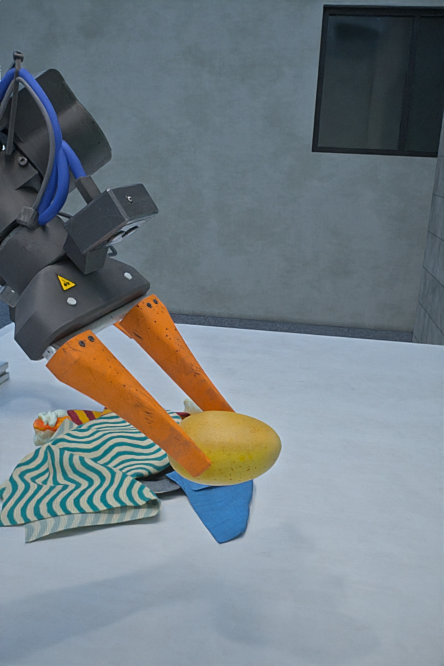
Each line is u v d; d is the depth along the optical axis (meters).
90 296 0.393
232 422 0.398
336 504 0.698
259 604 0.537
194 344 1.257
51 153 0.371
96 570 0.570
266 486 0.729
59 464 0.707
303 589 0.558
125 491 0.658
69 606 0.524
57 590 0.542
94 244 0.374
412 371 1.156
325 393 1.028
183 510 0.672
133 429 0.791
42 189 0.380
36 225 0.391
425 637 0.508
